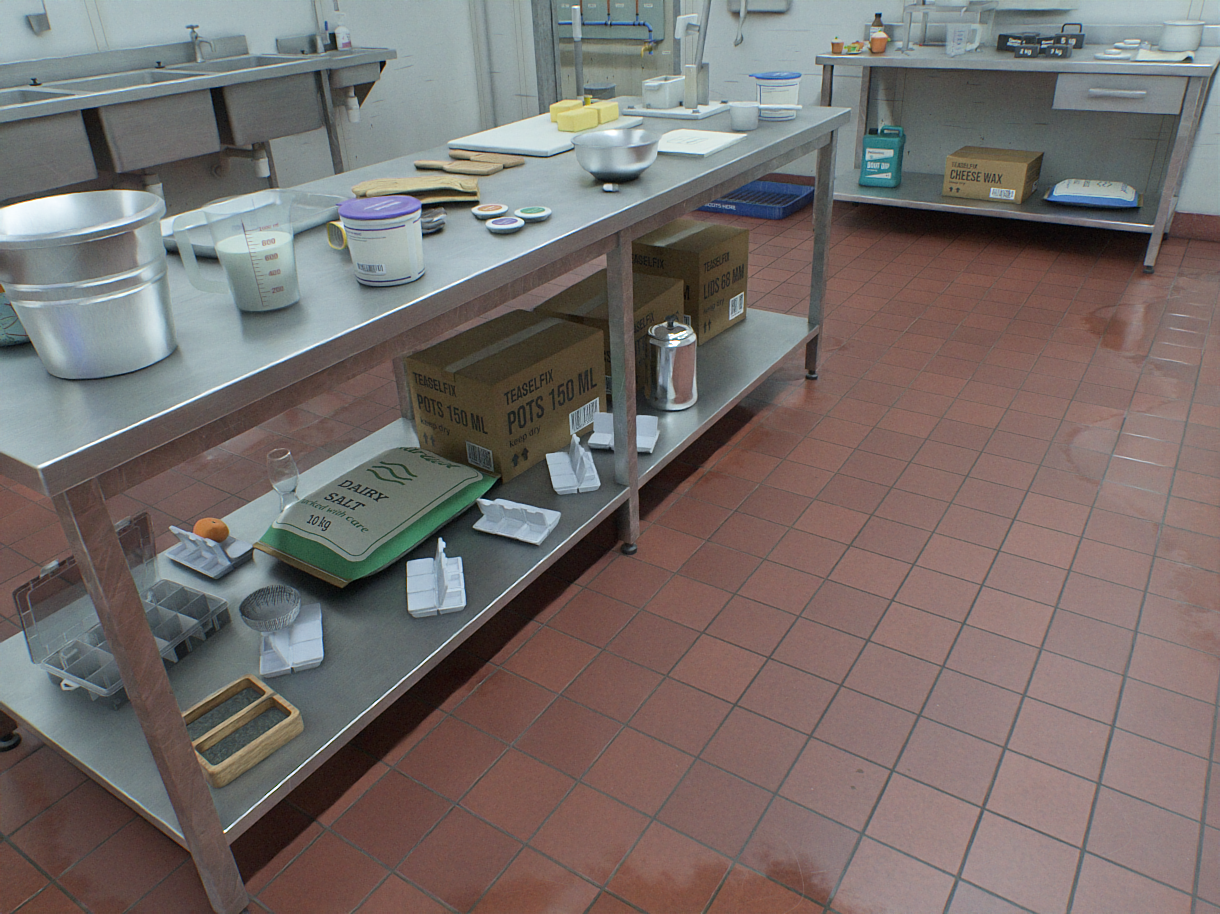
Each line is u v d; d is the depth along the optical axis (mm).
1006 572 2131
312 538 1877
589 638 1990
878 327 3463
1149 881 1436
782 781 1634
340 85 4682
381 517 1905
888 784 1619
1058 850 1490
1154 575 2099
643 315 2522
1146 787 1591
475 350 2238
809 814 1571
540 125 2551
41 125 3324
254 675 1588
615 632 2003
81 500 1046
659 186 1947
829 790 1613
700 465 2618
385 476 2022
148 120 3644
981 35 4335
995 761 1653
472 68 5878
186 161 4427
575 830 1562
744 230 2902
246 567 1930
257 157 4310
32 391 1145
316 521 1897
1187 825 1521
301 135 4931
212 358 1215
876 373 3108
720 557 2228
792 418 2847
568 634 2004
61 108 3316
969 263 4068
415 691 1870
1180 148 3606
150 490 2624
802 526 2330
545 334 2310
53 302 1103
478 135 2457
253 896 1478
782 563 2197
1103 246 4199
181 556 1973
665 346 2393
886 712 1767
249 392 1172
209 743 1471
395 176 2140
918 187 4482
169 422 1087
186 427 1108
